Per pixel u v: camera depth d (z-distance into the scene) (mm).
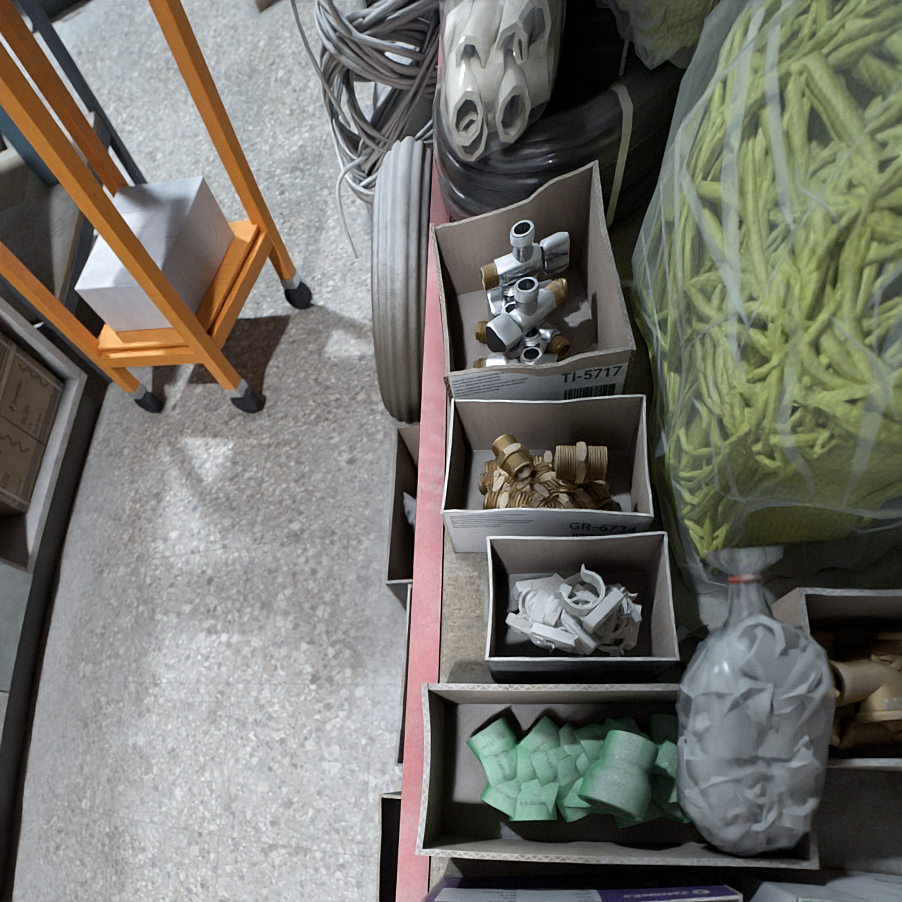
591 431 360
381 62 651
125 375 1040
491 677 374
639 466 326
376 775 816
